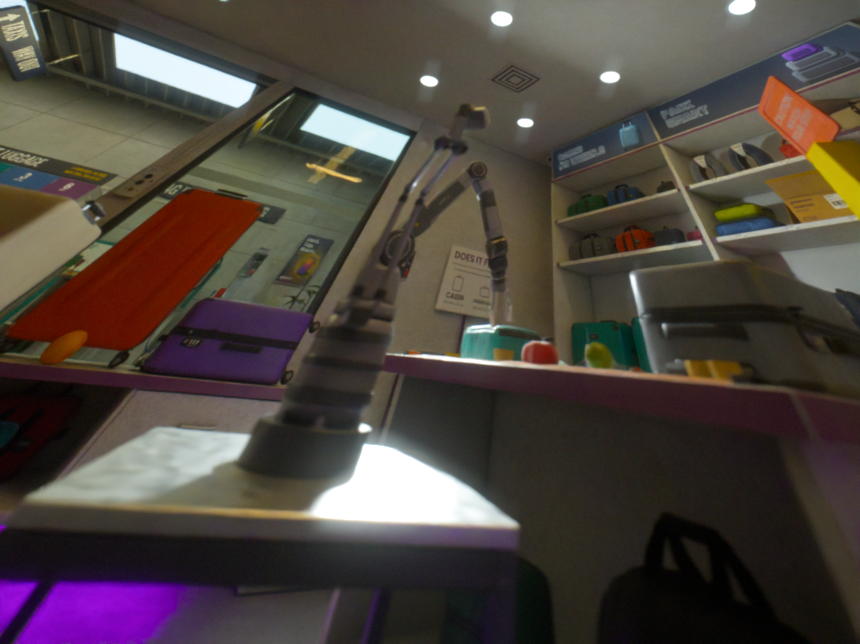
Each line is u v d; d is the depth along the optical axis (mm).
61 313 1208
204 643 730
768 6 2188
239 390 1211
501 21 2474
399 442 766
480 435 852
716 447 567
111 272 1344
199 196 1696
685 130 2547
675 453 597
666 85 2830
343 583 303
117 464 388
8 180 3397
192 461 429
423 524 344
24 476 1063
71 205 709
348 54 2927
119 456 413
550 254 3056
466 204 2980
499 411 892
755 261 1909
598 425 710
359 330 570
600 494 632
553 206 3036
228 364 1274
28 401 1124
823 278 1655
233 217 1696
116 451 429
